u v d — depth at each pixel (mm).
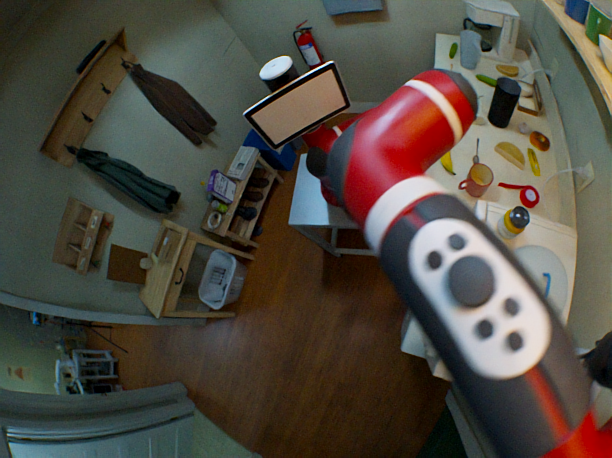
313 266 1796
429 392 1214
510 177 641
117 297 1209
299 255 1867
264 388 1630
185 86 1302
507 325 84
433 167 766
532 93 629
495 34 685
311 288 1749
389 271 170
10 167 427
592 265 327
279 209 2071
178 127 1337
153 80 984
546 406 51
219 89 1565
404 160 209
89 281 1008
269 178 2000
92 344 2998
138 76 918
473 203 678
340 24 1192
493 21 564
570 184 461
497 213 471
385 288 1551
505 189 640
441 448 816
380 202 187
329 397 1442
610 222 264
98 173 896
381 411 1283
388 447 1159
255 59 1740
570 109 437
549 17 348
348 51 1415
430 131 219
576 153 440
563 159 503
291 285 1816
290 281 1830
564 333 67
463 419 750
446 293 118
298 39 1309
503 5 490
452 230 132
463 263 111
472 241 121
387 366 1380
